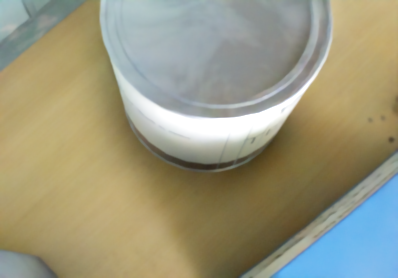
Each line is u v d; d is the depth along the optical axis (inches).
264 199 18.53
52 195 18.26
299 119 19.32
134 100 14.12
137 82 12.94
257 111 12.70
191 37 13.29
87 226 18.04
